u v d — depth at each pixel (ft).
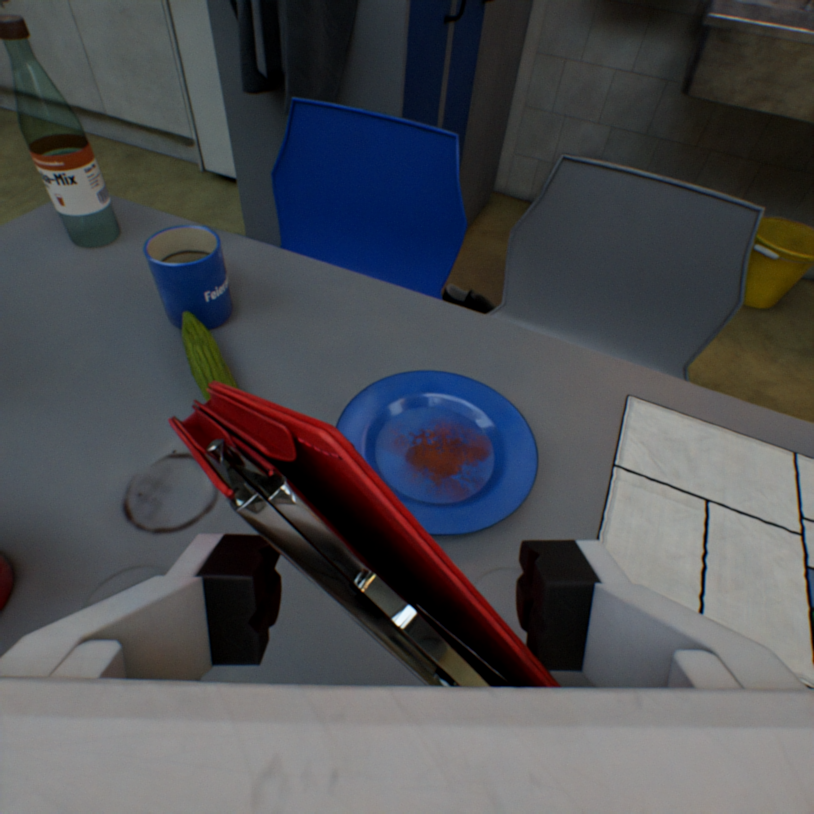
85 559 1.375
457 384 1.832
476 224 7.466
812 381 5.744
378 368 1.941
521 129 7.401
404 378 1.829
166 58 6.846
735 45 4.814
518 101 7.179
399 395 1.785
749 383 5.639
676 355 3.180
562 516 1.577
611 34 6.237
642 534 1.551
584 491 1.644
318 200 3.499
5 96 8.840
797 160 6.332
